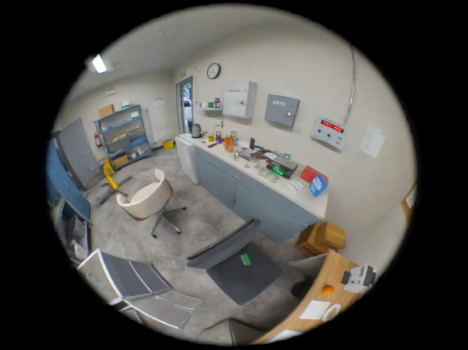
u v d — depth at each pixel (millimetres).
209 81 1217
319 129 642
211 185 1456
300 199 605
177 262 816
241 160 938
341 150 616
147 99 1826
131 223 1052
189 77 1415
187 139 1446
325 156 763
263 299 492
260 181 760
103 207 1054
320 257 465
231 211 1482
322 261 455
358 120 369
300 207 609
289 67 517
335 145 604
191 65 1201
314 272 555
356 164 534
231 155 1000
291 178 778
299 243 964
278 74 637
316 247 747
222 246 380
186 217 1333
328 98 481
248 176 846
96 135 1113
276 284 641
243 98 923
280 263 864
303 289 402
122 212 1140
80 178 892
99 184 1448
